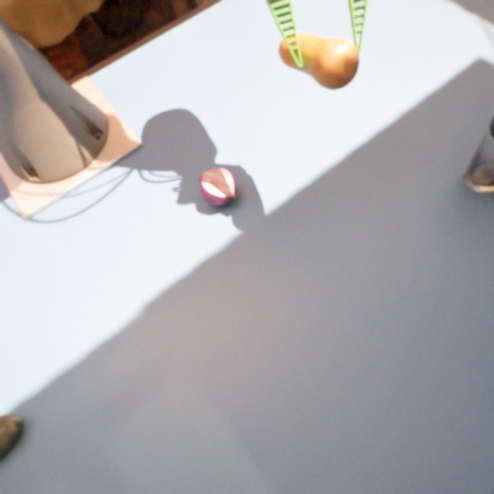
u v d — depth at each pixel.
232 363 0.580
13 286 0.678
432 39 0.841
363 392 0.543
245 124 0.788
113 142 0.789
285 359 0.574
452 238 0.632
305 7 0.936
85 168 0.766
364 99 0.785
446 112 0.748
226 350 0.589
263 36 0.905
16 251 0.710
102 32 1.845
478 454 0.497
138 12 1.767
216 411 0.552
